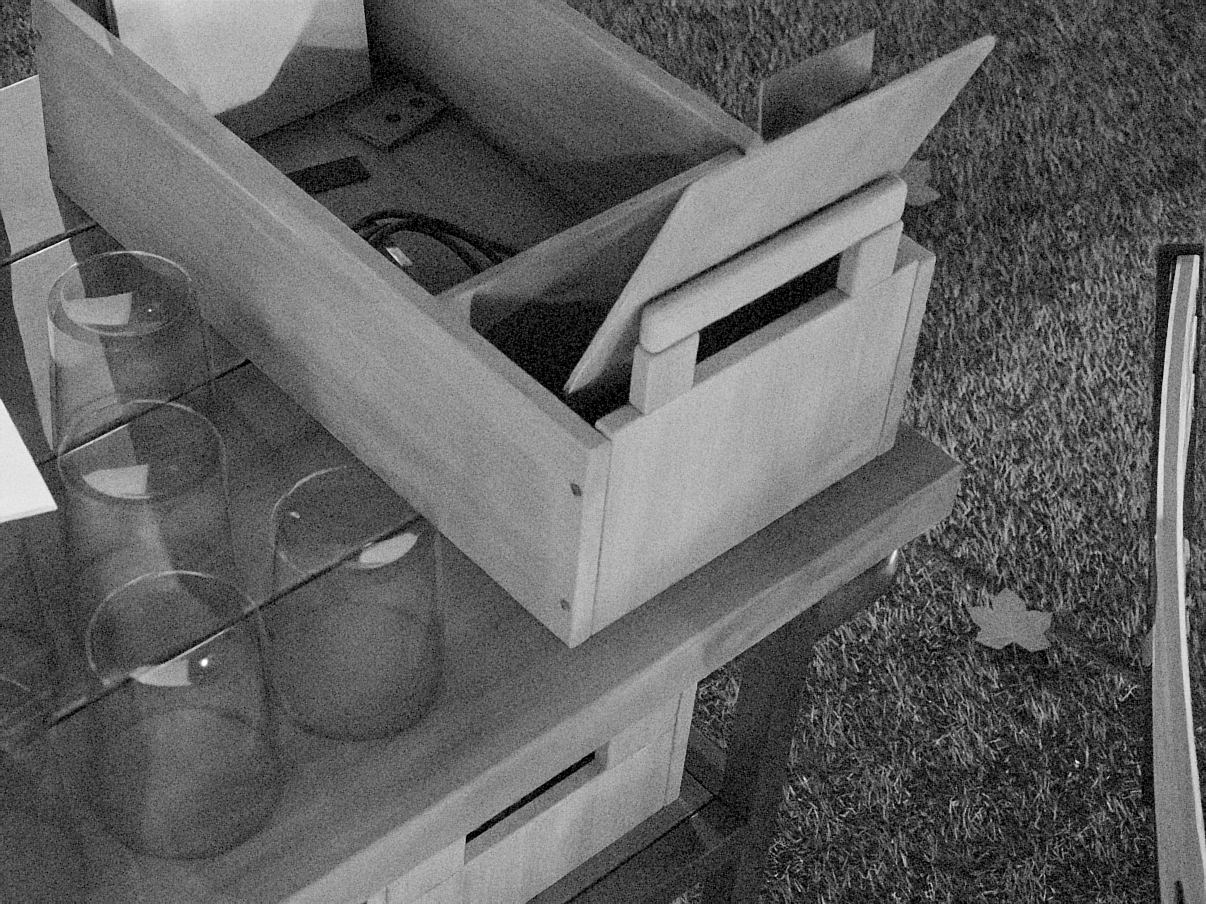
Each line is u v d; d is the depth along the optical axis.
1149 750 1.315
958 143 2.601
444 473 1.006
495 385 0.940
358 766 0.935
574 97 1.152
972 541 2.147
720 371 0.944
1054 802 1.926
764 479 1.024
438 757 0.941
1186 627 1.106
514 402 0.934
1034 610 2.066
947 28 2.791
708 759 1.283
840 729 1.958
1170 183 2.591
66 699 0.948
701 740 1.292
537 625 0.998
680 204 0.824
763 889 1.839
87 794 0.914
